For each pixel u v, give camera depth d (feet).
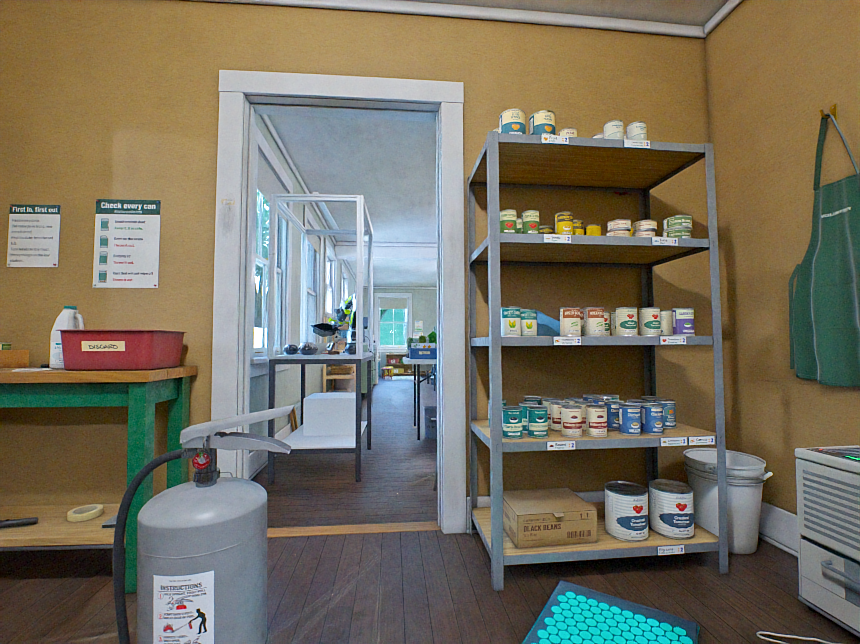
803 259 5.212
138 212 5.909
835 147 4.866
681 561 5.212
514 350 6.354
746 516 5.319
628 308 5.089
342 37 6.335
